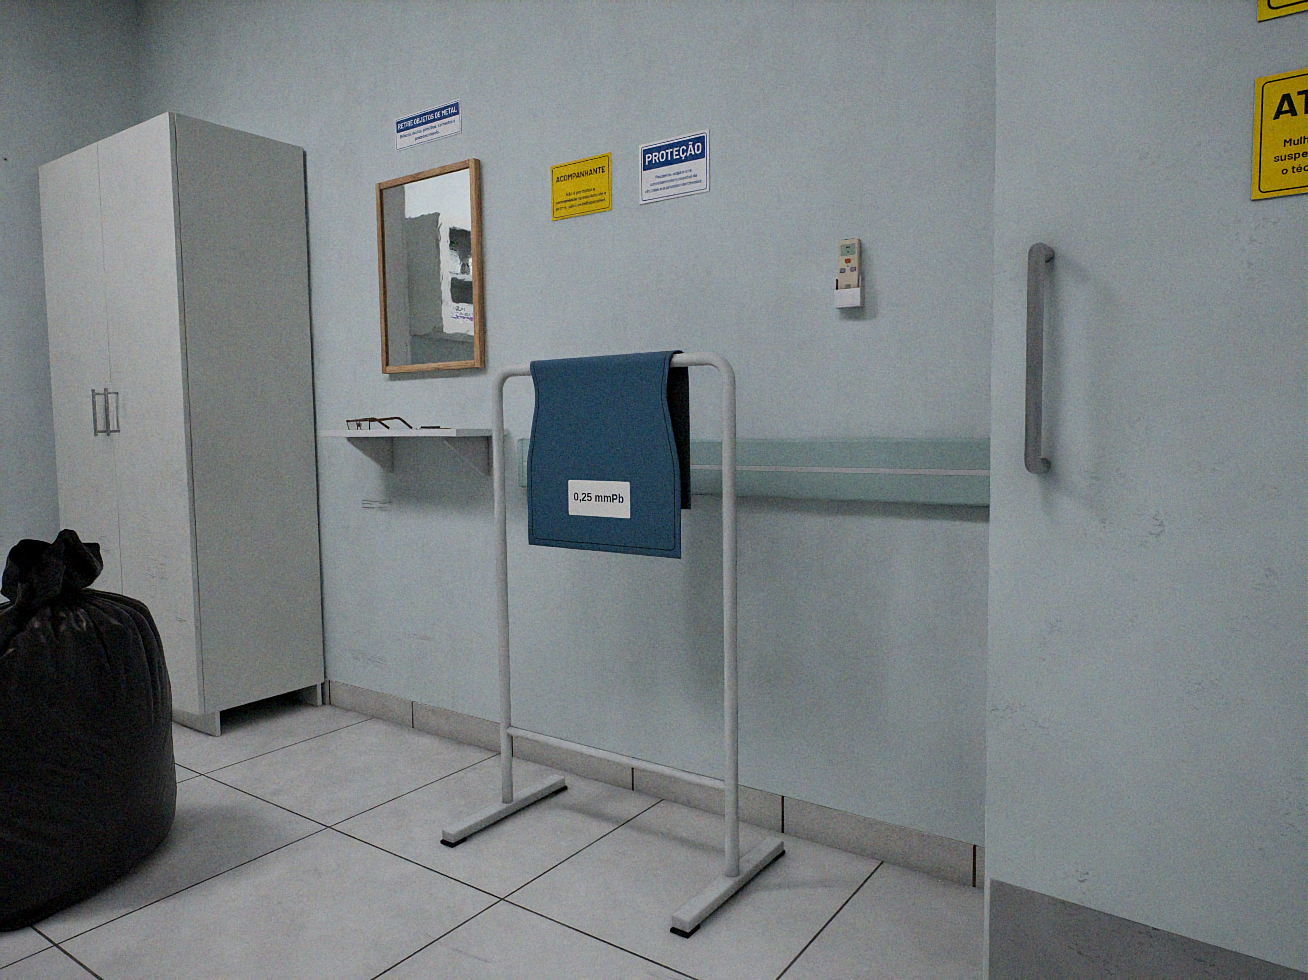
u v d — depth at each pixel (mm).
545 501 2089
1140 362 1196
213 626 2837
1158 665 1206
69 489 3245
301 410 3068
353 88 2883
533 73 2439
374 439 2825
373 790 2416
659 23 2193
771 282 2064
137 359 2887
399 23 2736
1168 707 1202
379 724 2953
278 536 3012
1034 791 1319
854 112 1922
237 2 3227
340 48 2908
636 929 1735
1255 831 1149
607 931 1729
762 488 2075
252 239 2904
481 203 2585
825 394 2004
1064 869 1299
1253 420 1122
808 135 1987
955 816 1896
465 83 2591
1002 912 1359
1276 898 1140
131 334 2899
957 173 1806
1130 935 1249
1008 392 1305
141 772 1947
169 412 2790
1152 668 1211
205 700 2823
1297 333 1089
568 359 2025
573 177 2379
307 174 3054
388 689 2984
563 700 2528
